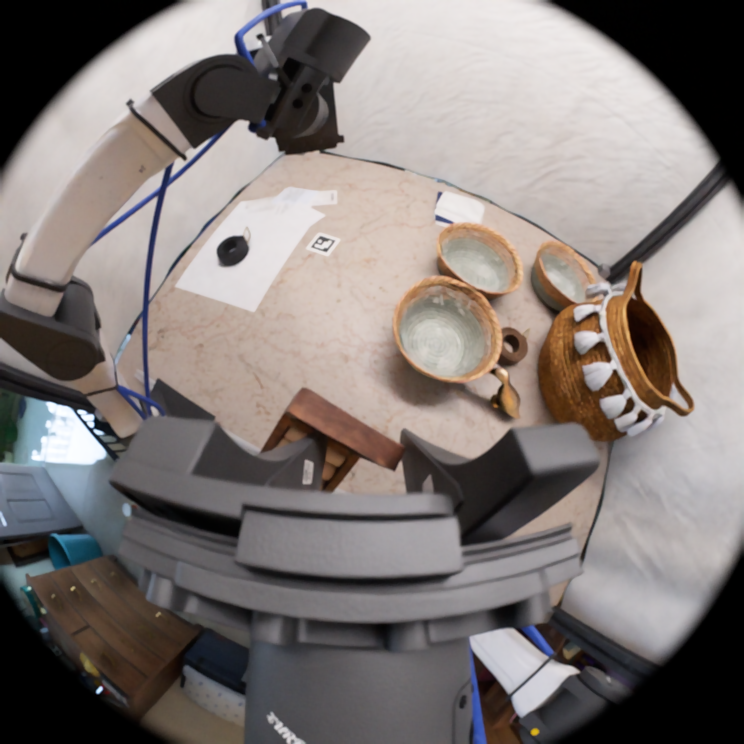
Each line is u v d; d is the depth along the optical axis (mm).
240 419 492
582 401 376
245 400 503
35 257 69
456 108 453
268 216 648
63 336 119
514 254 524
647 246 429
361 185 695
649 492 311
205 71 63
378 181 705
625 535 322
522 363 545
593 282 524
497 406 509
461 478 63
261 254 605
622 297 308
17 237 129
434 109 478
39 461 1080
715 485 141
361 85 460
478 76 332
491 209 694
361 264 601
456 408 513
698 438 222
